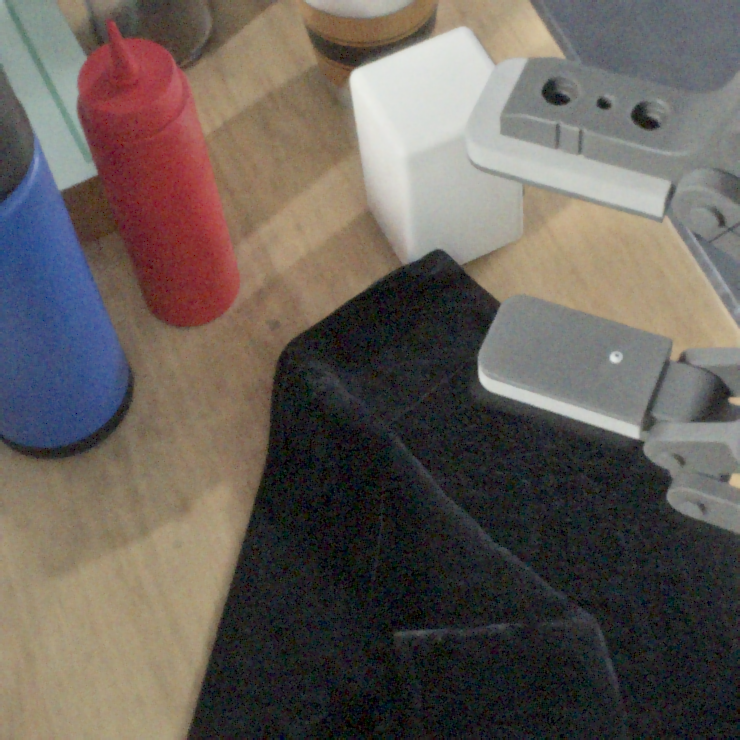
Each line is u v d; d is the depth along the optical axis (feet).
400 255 2.857
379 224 2.916
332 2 2.786
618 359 1.154
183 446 2.742
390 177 2.675
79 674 2.547
